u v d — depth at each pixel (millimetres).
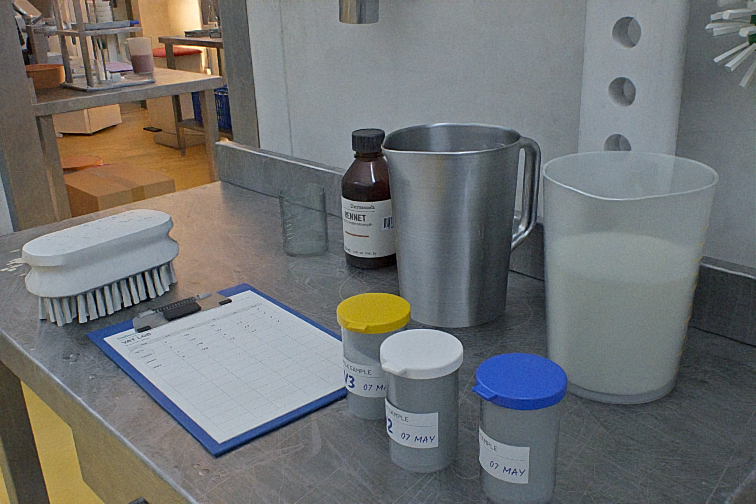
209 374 595
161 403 559
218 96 4785
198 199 1062
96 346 655
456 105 865
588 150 682
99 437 556
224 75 5277
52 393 616
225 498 461
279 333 656
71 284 676
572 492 454
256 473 482
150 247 735
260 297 729
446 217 619
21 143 2144
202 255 853
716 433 503
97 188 2678
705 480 459
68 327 693
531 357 452
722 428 508
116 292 717
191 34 4802
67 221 990
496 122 830
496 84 815
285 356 617
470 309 655
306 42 1027
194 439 520
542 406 413
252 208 1012
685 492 450
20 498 984
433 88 883
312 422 534
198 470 488
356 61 966
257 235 910
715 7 630
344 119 1014
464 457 489
